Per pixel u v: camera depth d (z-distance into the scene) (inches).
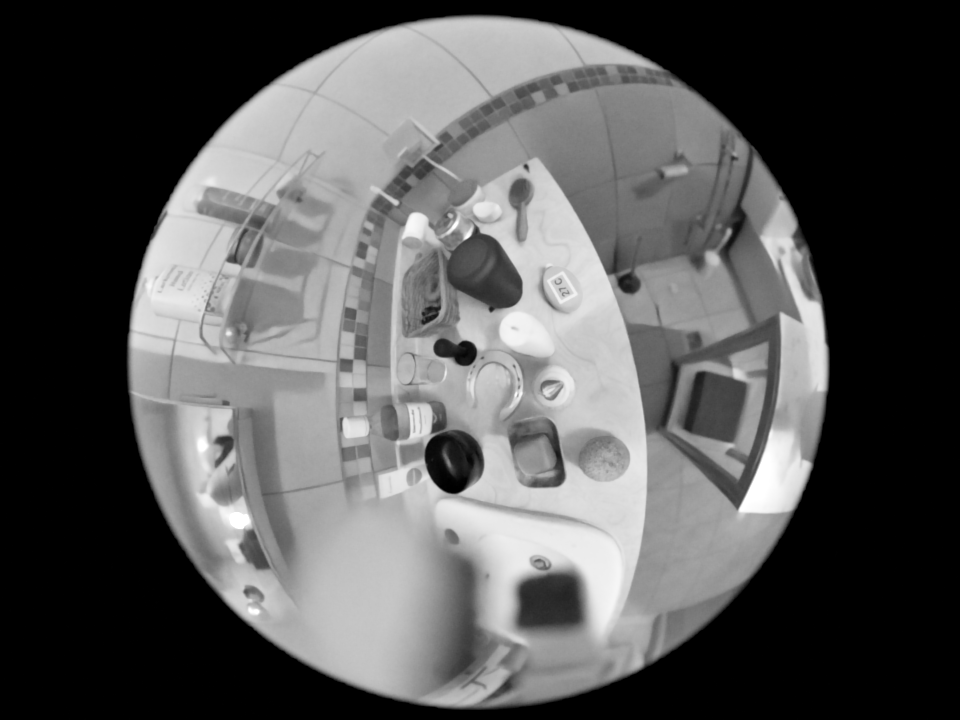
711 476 9.16
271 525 5.87
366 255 17.20
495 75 5.12
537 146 12.68
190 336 3.96
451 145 12.46
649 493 26.95
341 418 12.85
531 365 12.70
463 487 12.06
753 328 6.99
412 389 18.70
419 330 15.65
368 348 16.17
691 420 20.20
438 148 12.60
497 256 9.05
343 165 11.53
